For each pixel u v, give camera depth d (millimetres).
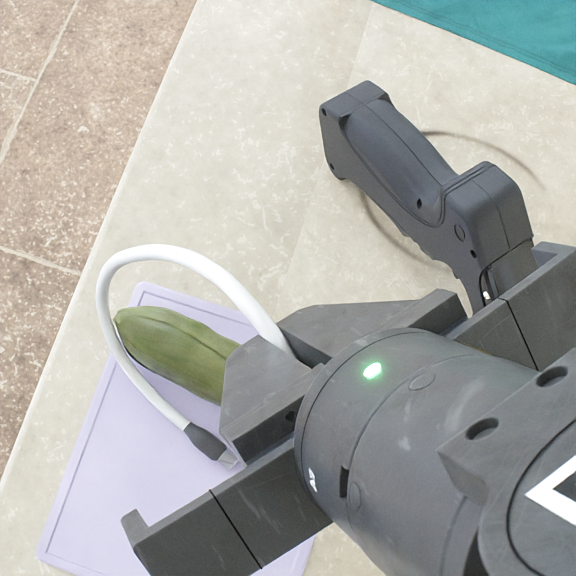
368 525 192
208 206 550
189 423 488
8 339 1452
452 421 179
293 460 240
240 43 597
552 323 259
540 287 257
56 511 475
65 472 484
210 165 561
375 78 588
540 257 275
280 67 590
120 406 500
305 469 232
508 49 598
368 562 467
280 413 250
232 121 574
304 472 234
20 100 1630
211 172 559
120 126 1610
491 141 570
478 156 566
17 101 1629
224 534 237
